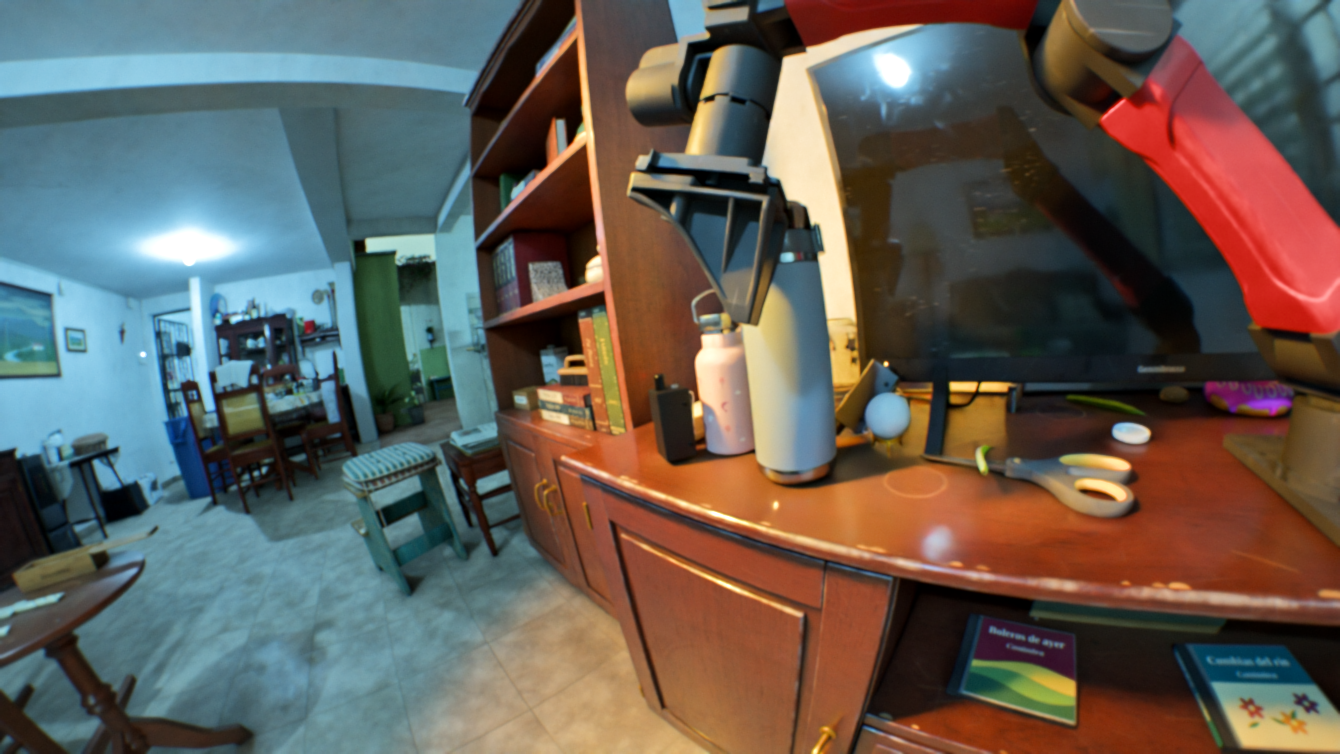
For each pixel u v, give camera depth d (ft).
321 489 6.453
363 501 3.159
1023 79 0.667
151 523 3.213
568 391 2.881
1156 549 0.269
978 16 0.424
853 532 0.732
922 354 1.177
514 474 3.890
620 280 2.048
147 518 3.344
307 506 5.441
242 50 1.791
